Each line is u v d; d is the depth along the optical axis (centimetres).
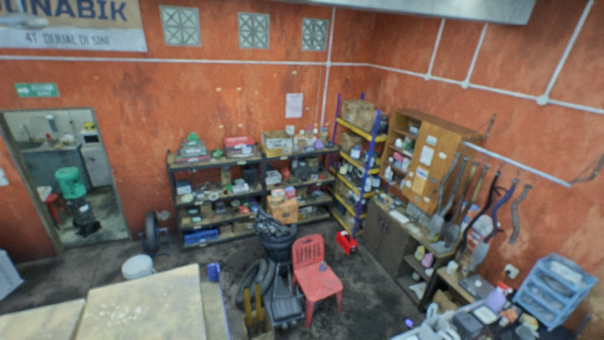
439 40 295.1
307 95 398.0
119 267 355.7
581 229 204.3
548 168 218.7
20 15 160.8
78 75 287.6
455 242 268.0
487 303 220.2
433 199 290.5
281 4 330.3
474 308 214.5
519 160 237.3
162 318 60.9
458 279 278.8
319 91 402.4
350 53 393.7
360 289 346.0
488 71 252.1
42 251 355.7
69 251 375.4
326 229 449.0
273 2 326.1
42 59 271.2
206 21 309.1
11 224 327.6
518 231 212.9
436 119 299.9
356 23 376.7
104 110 310.7
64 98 291.9
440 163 276.6
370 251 395.5
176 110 339.7
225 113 364.5
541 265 212.6
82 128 515.1
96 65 289.5
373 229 381.9
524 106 228.8
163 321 60.3
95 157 495.3
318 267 320.2
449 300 290.8
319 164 448.8
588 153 195.5
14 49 260.4
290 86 381.9
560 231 216.4
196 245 387.5
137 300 64.5
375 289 347.3
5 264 308.8
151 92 320.4
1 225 324.0
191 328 59.3
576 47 194.5
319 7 348.6
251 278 339.3
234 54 335.8
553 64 207.7
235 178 415.2
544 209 224.6
